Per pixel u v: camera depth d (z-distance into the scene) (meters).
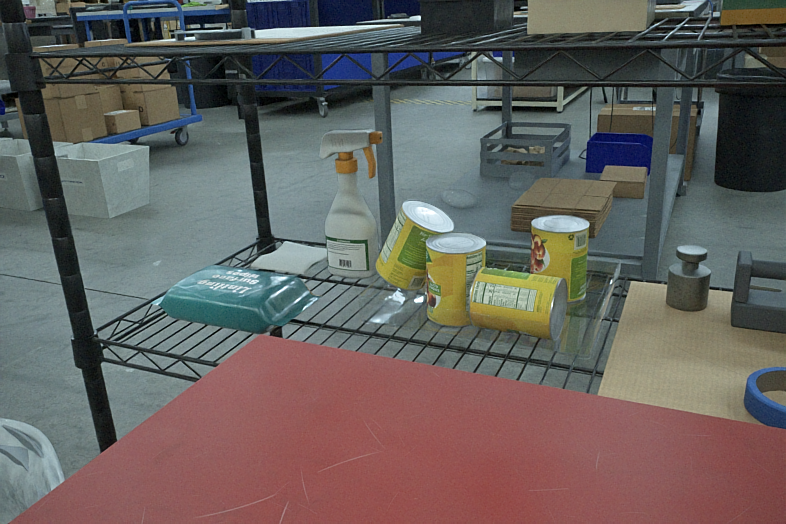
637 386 0.727
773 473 0.418
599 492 0.410
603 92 5.863
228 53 0.670
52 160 0.829
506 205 2.495
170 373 0.865
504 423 0.480
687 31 0.879
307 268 1.084
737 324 0.836
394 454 0.453
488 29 0.762
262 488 0.427
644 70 1.885
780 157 3.130
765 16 0.651
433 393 0.521
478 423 0.481
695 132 3.356
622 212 2.352
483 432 0.471
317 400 0.519
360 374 0.552
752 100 3.071
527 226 2.197
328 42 0.706
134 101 4.597
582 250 0.913
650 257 1.913
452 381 0.535
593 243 2.079
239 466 0.449
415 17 2.219
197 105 6.754
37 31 7.995
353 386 0.535
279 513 0.406
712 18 0.857
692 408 0.684
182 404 0.523
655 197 1.853
